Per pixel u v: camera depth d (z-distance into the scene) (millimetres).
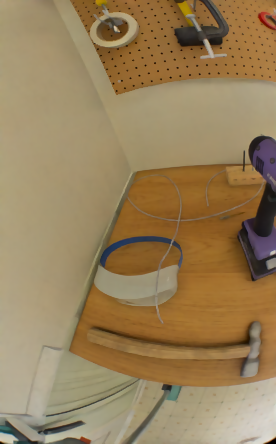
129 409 458
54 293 273
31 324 205
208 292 263
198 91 343
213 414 290
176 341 218
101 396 299
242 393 347
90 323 285
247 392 334
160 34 220
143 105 420
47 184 279
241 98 311
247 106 321
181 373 169
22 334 180
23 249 225
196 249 334
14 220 214
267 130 346
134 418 408
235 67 235
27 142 228
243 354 142
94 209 412
